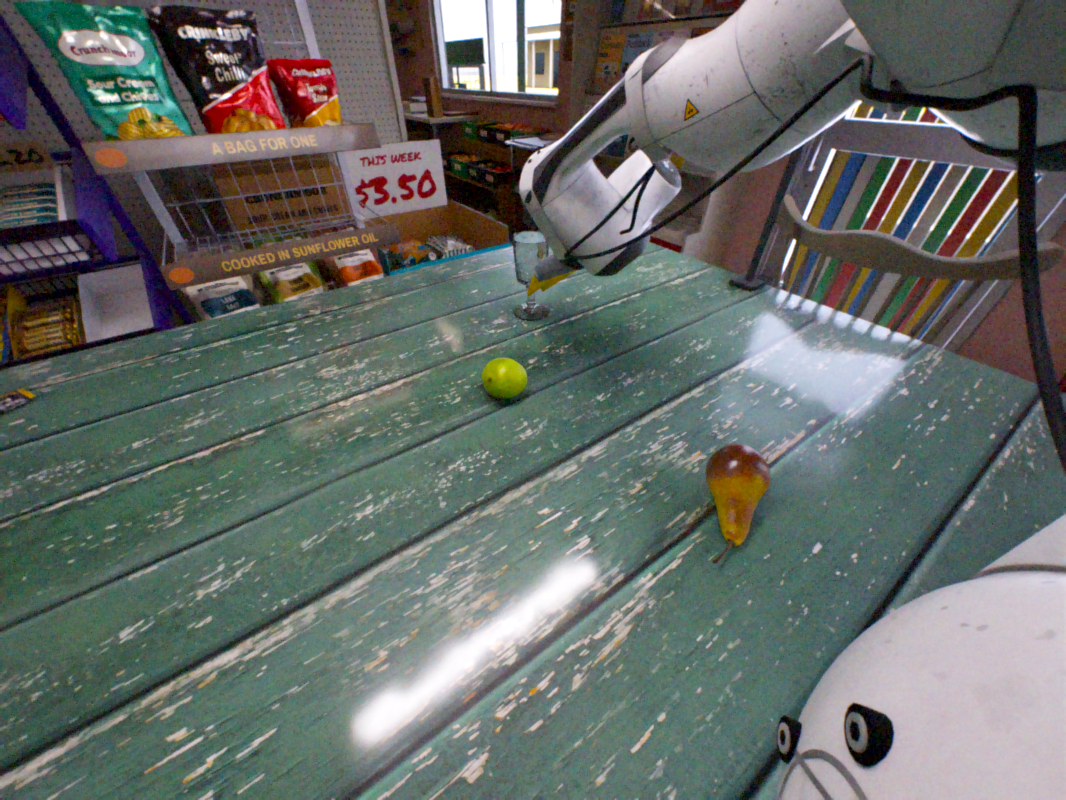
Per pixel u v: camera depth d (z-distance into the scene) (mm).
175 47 836
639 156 505
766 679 341
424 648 361
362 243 1177
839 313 840
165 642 366
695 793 288
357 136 1035
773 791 288
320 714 325
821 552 429
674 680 341
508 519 463
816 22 237
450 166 3701
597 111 379
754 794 287
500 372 584
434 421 593
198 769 300
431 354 732
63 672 349
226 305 1150
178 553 434
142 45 811
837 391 640
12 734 316
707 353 727
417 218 2071
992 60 163
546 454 541
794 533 447
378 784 293
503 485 501
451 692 335
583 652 357
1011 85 162
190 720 322
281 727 318
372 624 377
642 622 376
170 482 509
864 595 394
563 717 322
